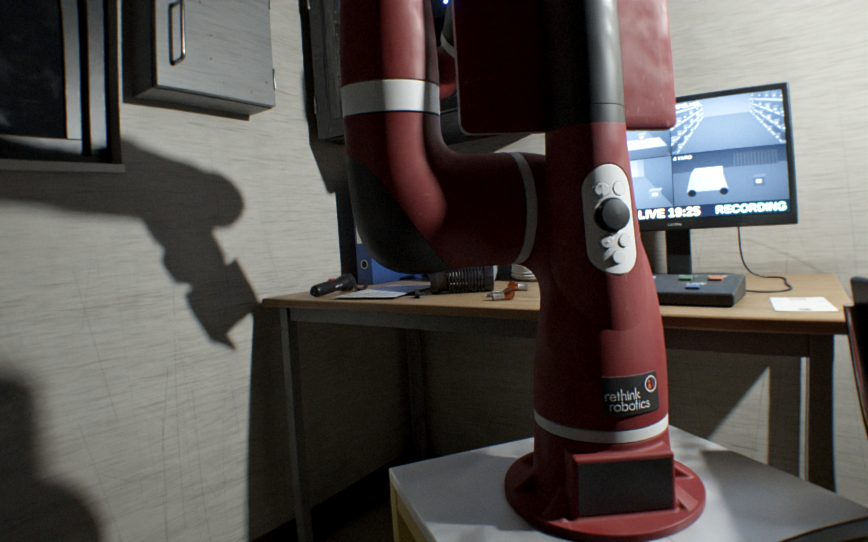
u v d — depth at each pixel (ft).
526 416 5.131
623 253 1.632
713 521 1.549
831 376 2.129
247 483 4.269
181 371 3.849
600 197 1.635
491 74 1.747
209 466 4.001
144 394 3.618
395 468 2.100
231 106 4.044
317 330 4.913
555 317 1.720
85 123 3.547
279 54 4.640
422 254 1.780
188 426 3.877
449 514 1.730
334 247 5.111
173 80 3.468
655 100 1.881
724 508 1.615
